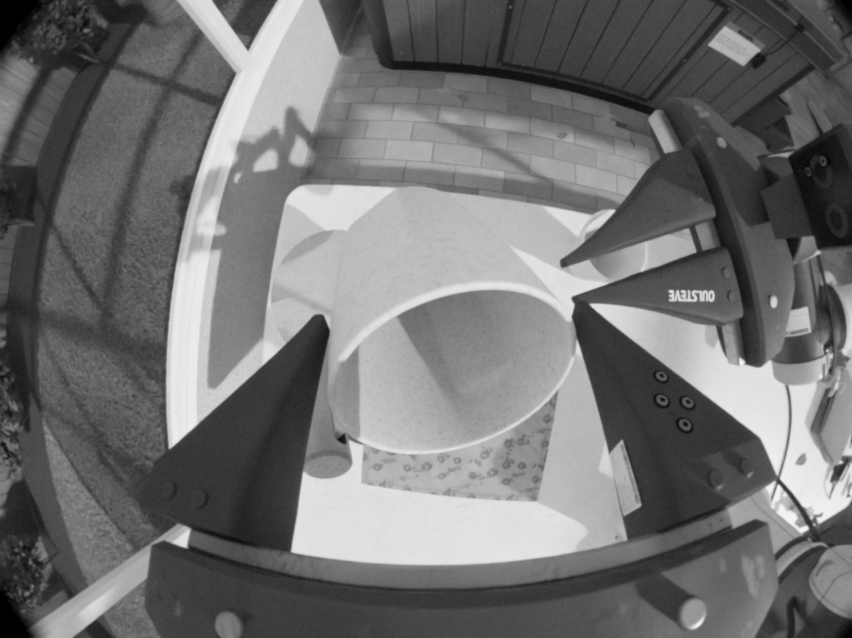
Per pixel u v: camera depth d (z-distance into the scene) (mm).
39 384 1217
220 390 859
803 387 416
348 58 1214
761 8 347
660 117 113
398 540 428
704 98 908
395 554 428
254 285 1011
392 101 1202
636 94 1063
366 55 1213
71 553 1178
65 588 1173
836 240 56
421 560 427
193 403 730
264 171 936
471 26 903
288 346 94
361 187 442
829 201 54
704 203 104
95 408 1192
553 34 869
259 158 888
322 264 300
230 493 53
